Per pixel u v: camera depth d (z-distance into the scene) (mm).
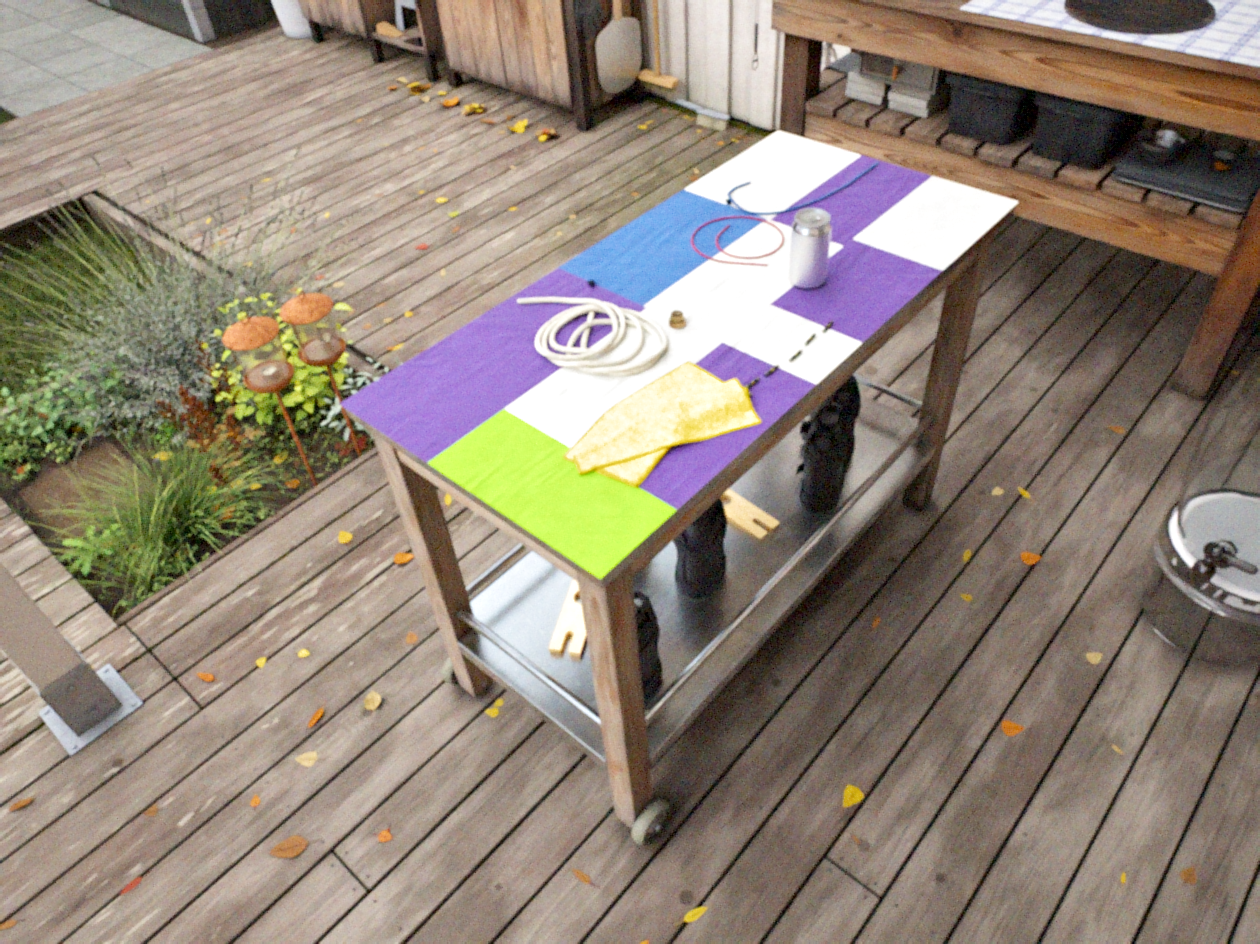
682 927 1652
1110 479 2372
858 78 2825
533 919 1667
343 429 2802
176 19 5230
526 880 1718
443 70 4666
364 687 2043
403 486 1532
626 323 1549
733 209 1817
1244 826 1716
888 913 1640
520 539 1338
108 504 2621
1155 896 1655
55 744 1983
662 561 1957
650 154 3855
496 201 3635
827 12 2634
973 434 2521
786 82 2889
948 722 1903
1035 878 1670
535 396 1431
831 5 2614
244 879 1749
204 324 2858
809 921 1638
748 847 1739
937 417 2115
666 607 1869
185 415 2338
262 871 1758
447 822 1807
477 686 1966
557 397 1426
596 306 1572
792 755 1869
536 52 3948
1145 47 2125
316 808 1844
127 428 2779
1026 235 3237
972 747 1860
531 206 3588
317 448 2751
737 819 1779
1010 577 2162
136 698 2050
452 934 1656
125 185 3918
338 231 3531
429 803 1838
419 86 4485
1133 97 2227
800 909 1654
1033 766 1824
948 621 2083
